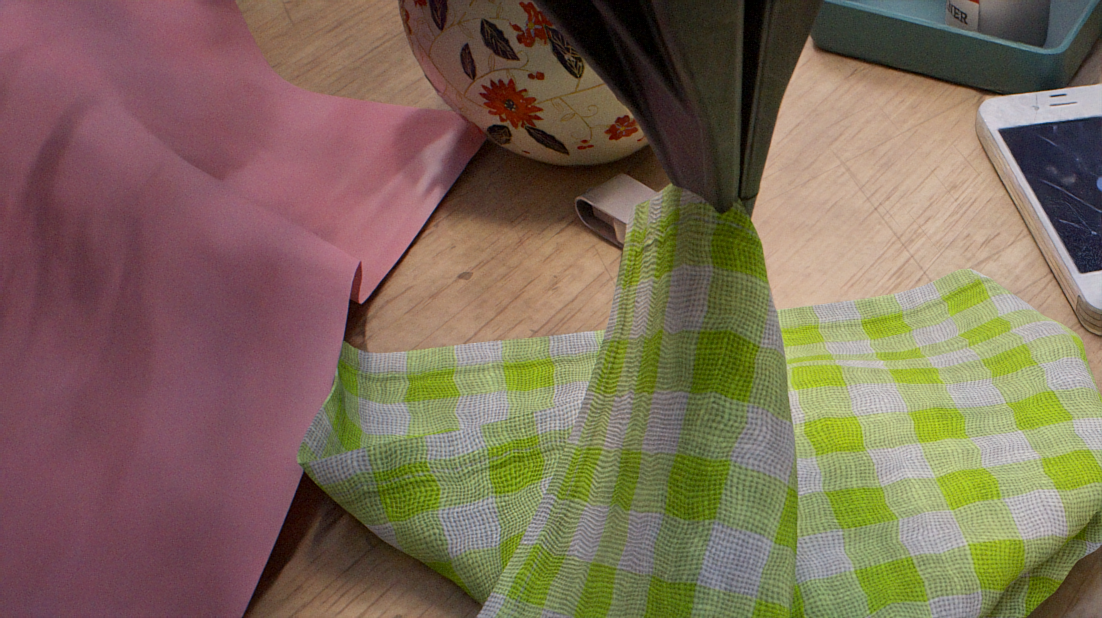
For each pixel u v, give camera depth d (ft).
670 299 0.922
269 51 1.580
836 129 1.539
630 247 1.027
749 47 0.787
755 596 0.873
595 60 0.860
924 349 1.251
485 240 1.374
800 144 1.516
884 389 1.122
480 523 1.057
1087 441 1.077
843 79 1.609
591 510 0.992
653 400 0.930
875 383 1.128
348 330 1.275
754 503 0.891
